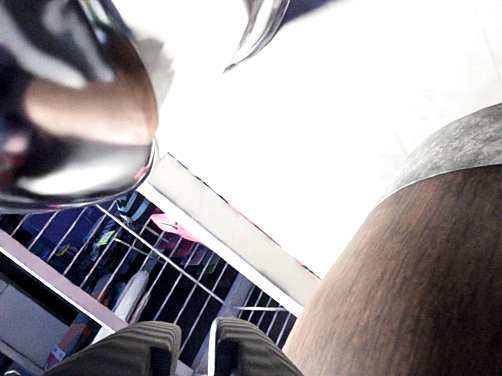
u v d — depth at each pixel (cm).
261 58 14.5
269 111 16.1
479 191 9.2
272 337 71.8
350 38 12.4
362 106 13.8
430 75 12.0
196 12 9.1
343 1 11.7
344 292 9.6
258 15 12.5
